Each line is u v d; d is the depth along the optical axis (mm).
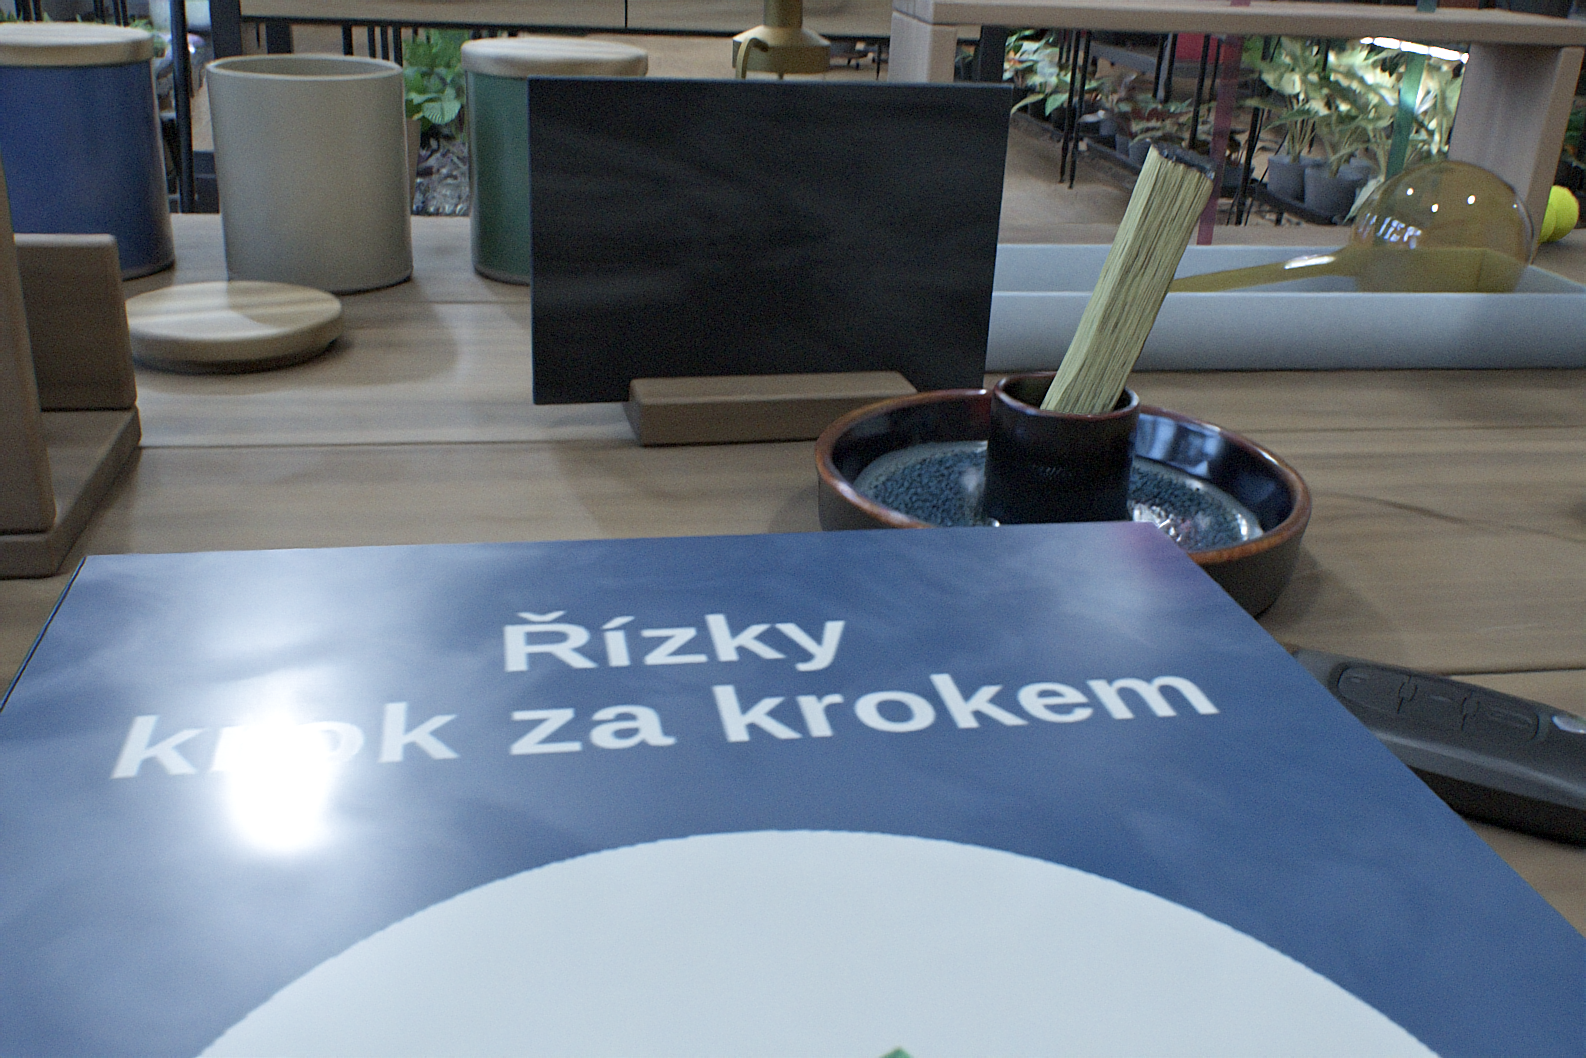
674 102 451
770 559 236
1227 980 149
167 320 525
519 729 186
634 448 470
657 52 8704
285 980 142
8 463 354
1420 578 406
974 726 192
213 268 650
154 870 157
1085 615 223
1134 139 4889
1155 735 192
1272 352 577
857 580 230
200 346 510
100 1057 132
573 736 185
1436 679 322
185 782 172
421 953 147
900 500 410
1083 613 223
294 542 393
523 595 220
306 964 145
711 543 241
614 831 167
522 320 598
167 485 425
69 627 205
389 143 613
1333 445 503
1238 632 220
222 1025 136
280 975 143
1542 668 363
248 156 594
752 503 433
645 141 454
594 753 182
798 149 466
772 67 661
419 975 144
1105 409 388
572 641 208
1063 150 5315
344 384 515
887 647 211
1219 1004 145
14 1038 134
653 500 431
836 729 189
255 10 2118
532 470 449
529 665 201
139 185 617
